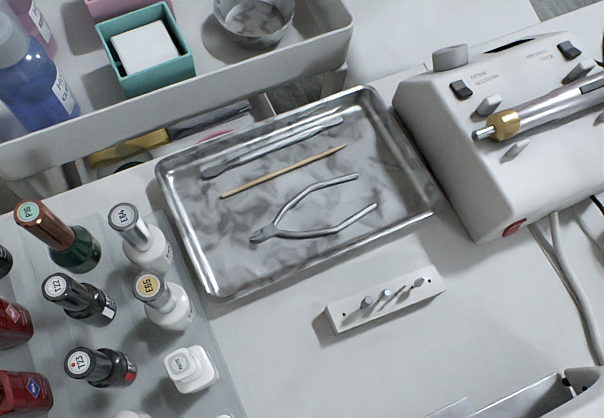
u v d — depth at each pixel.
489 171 0.291
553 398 0.306
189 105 0.383
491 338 0.321
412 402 0.307
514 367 0.316
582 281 0.335
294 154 0.357
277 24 0.428
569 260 0.340
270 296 0.327
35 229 0.225
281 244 0.335
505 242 0.343
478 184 0.304
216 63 0.418
